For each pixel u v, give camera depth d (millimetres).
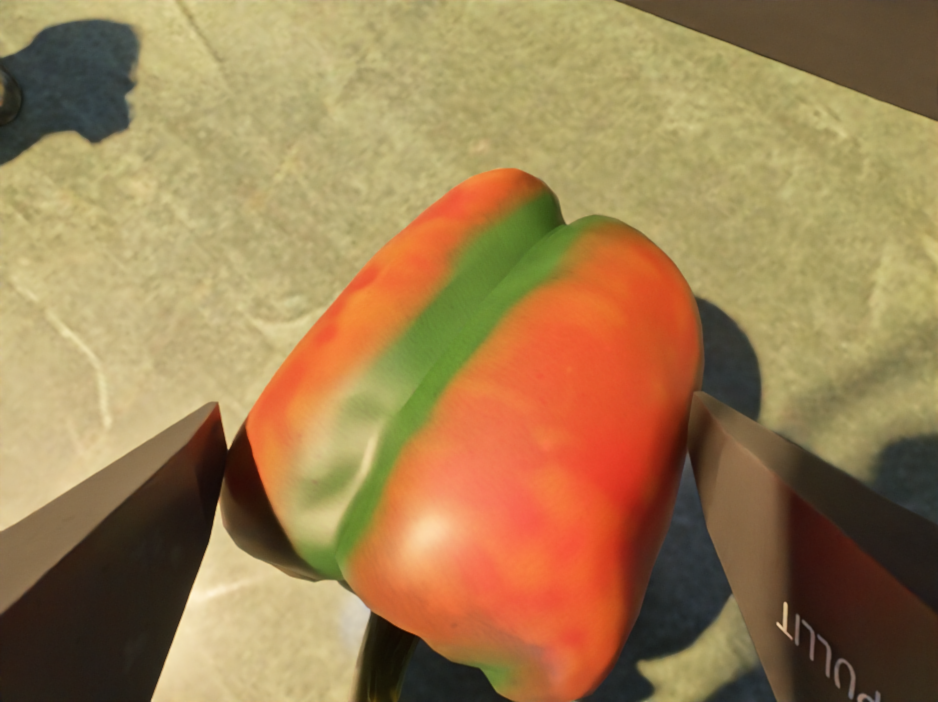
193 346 186
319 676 167
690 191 198
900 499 178
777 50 204
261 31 209
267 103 203
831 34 192
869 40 189
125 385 183
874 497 92
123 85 205
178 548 108
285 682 166
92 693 89
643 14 212
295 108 203
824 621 90
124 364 185
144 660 100
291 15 211
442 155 200
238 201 196
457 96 204
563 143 201
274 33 209
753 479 104
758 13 196
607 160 200
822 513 89
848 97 205
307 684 166
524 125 202
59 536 86
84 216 195
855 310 190
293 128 202
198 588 171
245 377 184
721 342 187
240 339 186
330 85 205
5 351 185
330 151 200
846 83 204
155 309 188
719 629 170
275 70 206
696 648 169
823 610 90
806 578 93
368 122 202
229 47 208
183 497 109
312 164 199
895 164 200
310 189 197
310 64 207
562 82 206
